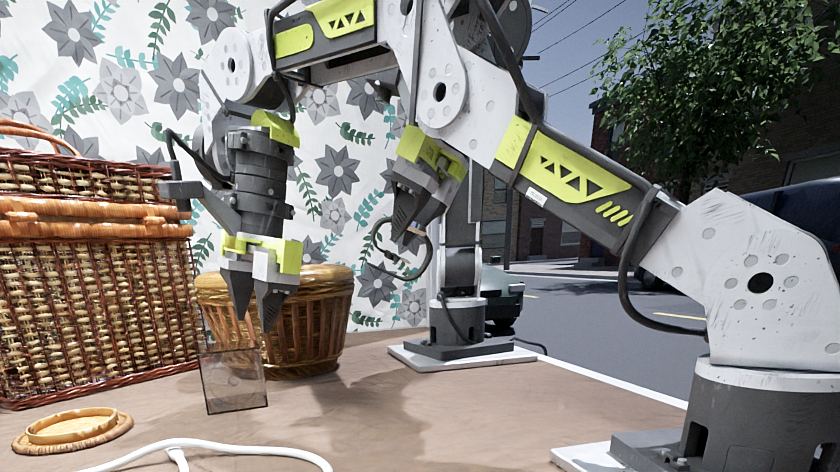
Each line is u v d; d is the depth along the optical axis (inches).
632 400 23.54
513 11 16.72
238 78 19.53
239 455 19.54
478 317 32.71
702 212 12.33
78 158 27.73
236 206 21.64
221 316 29.18
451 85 14.77
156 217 30.86
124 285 30.86
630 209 13.09
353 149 42.34
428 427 21.43
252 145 20.58
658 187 12.36
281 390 28.71
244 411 25.15
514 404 23.88
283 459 18.91
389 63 18.00
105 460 19.81
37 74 36.39
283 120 20.97
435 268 45.96
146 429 23.27
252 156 20.90
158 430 23.03
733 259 12.11
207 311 30.22
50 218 27.29
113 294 30.41
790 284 11.66
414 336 44.14
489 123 14.64
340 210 43.83
